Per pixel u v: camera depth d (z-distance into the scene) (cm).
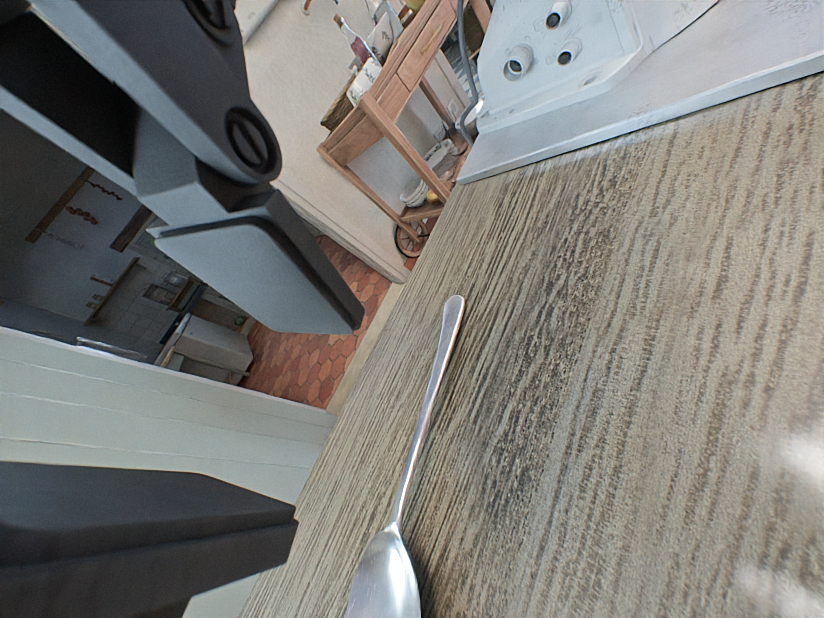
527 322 17.7
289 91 108.2
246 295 6.1
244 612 23.5
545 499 12.7
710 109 15.9
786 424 9.1
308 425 113.5
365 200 134.9
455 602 13.2
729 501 9.2
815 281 10.1
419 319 25.8
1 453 46.1
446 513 15.5
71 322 315.9
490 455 15.4
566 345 15.3
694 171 14.9
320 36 112.3
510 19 22.7
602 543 10.8
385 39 98.1
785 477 8.7
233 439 80.4
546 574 11.5
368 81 83.8
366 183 134.0
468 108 36.5
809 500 8.2
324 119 99.0
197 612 39.5
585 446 12.6
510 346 17.7
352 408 26.6
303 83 110.9
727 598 8.4
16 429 51.1
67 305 324.2
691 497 9.8
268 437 90.5
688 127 16.3
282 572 22.6
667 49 18.8
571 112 22.8
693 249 13.3
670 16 18.3
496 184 27.5
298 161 113.8
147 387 83.0
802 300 10.1
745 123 14.3
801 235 10.9
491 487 14.5
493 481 14.6
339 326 6.5
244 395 109.8
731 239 12.4
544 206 21.5
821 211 10.9
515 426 15.1
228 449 75.2
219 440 76.9
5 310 273.4
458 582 13.5
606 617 9.8
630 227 15.9
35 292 308.4
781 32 14.1
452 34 354.2
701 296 12.2
